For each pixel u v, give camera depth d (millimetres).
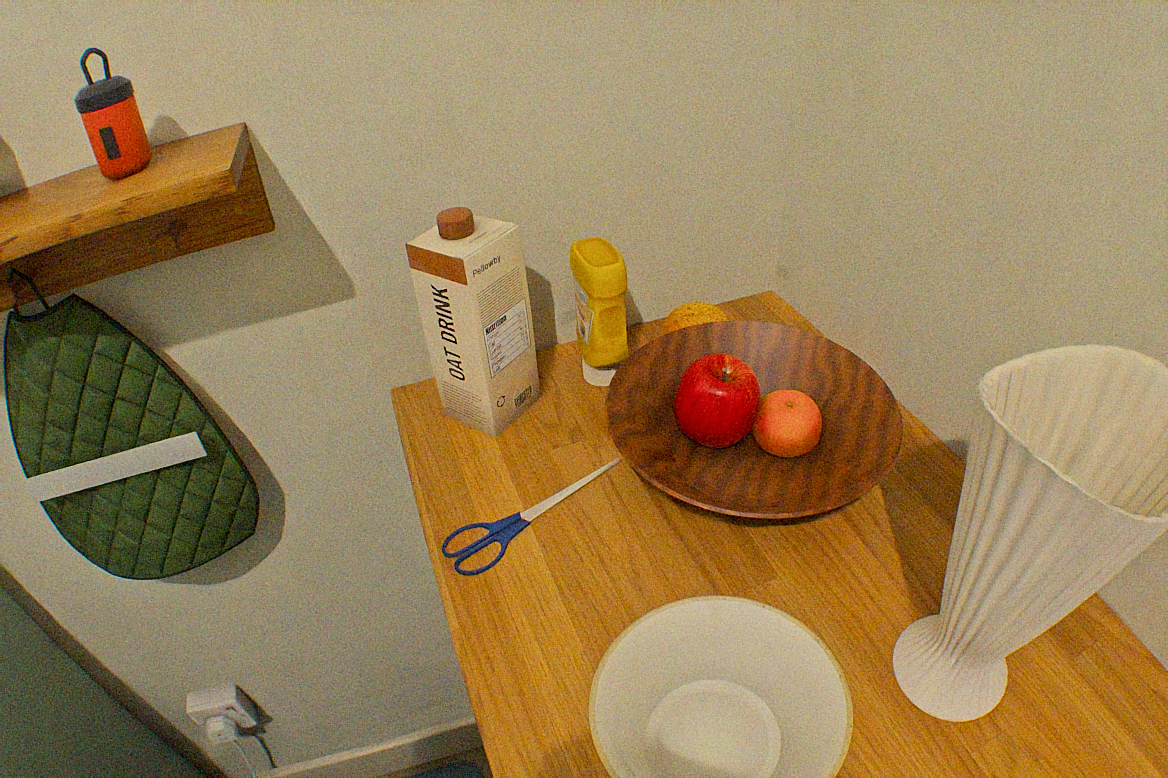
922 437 611
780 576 503
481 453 631
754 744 391
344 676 989
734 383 567
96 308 521
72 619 733
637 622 407
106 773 708
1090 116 374
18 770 534
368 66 529
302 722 1028
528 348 643
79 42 422
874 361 685
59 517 604
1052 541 265
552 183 654
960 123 488
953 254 539
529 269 701
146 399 573
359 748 1132
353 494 786
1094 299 414
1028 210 450
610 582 510
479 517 569
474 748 1246
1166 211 340
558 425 656
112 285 543
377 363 698
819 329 767
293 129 535
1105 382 316
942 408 601
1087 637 423
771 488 563
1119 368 308
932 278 572
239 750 1021
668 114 654
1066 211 417
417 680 1062
